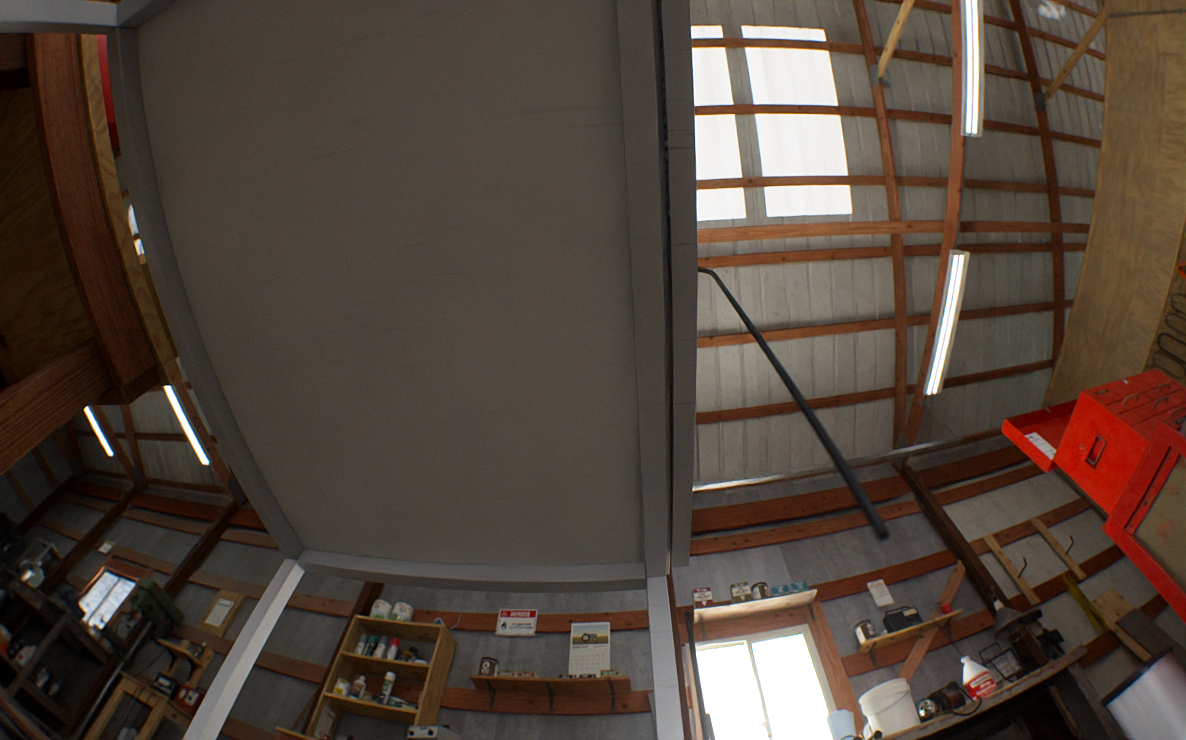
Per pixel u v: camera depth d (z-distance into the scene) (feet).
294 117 1.370
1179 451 2.266
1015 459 11.254
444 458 2.027
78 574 8.176
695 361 1.756
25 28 0.556
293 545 2.258
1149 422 2.905
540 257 1.645
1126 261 7.607
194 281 1.613
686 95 1.357
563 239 1.620
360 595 9.314
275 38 1.231
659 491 1.976
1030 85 11.269
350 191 1.508
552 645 8.812
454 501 2.145
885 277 12.119
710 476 12.770
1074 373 9.826
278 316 1.706
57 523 9.892
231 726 5.764
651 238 1.510
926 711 4.451
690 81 1.338
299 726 6.341
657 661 1.792
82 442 13.222
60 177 1.132
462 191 1.534
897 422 12.246
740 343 12.277
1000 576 8.156
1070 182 11.634
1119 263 7.843
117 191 1.505
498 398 1.891
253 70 1.270
